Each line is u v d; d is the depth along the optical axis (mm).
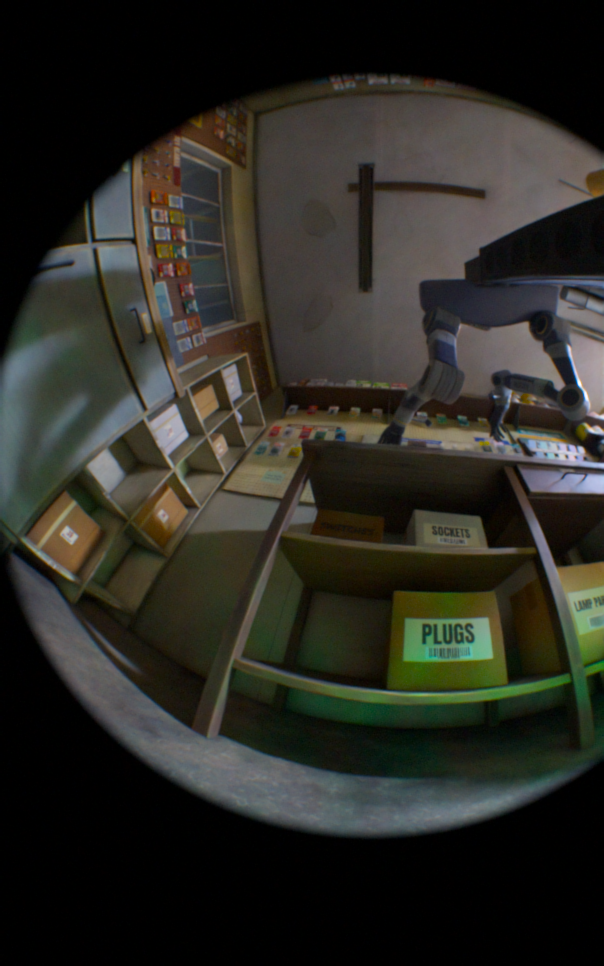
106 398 438
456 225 1440
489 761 193
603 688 374
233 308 1766
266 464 1523
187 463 1391
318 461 866
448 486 876
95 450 418
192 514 1122
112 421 472
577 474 665
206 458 1332
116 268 331
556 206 1053
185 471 1373
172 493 993
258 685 554
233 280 1607
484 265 486
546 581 438
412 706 528
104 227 218
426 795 118
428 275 1800
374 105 659
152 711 160
